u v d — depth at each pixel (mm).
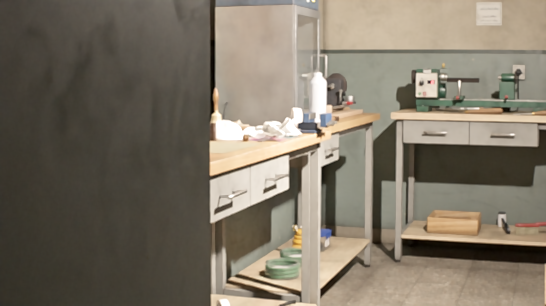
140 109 759
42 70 608
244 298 3847
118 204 724
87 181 673
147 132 773
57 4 624
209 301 925
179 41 835
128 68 735
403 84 5832
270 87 3879
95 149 684
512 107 5584
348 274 5038
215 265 4152
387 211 5937
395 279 4905
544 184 5545
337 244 5041
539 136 5535
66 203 644
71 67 646
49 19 614
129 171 742
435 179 5802
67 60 640
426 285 4757
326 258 4667
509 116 5001
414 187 5810
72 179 651
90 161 677
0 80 559
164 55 803
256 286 4063
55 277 630
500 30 5574
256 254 4731
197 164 885
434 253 5593
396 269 5153
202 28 889
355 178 6000
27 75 590
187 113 858
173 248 833
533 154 5557
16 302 582
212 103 4068
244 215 4531
